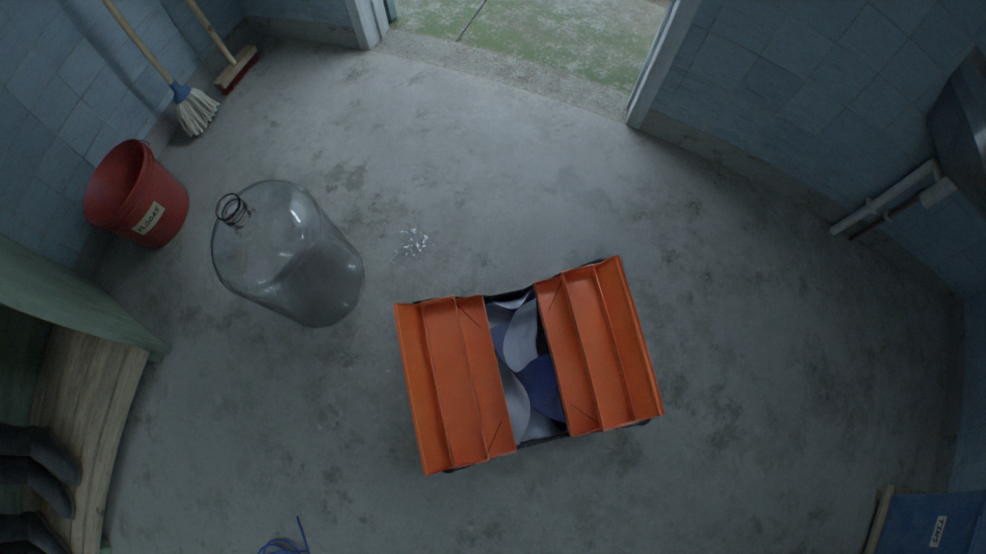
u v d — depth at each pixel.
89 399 0.794
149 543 0.771
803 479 0.859
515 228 1.100
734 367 0.974
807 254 1.085
